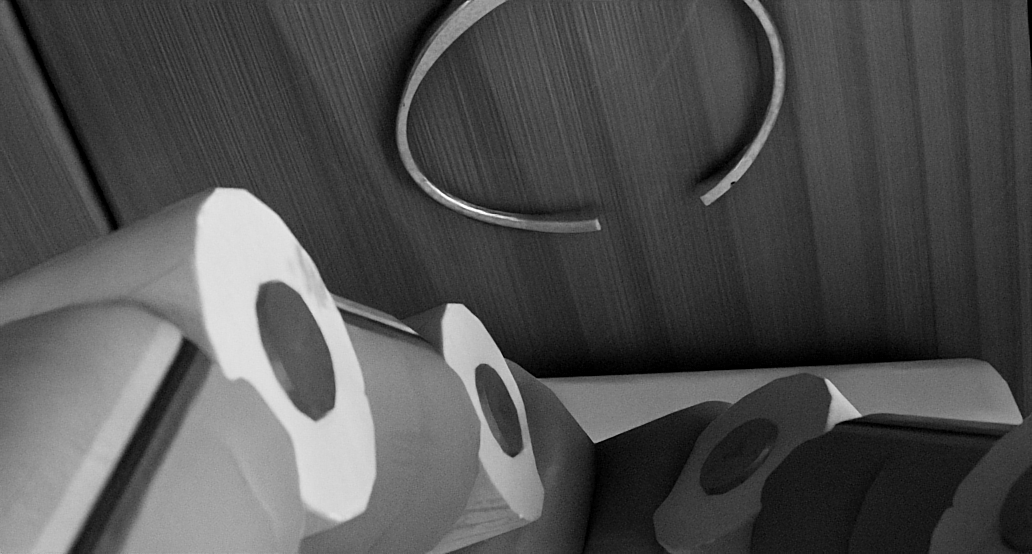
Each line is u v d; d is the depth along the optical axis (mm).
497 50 261
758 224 286
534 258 287
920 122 276
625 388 284
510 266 287
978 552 83
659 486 117
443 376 102
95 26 251
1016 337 308
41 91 259
